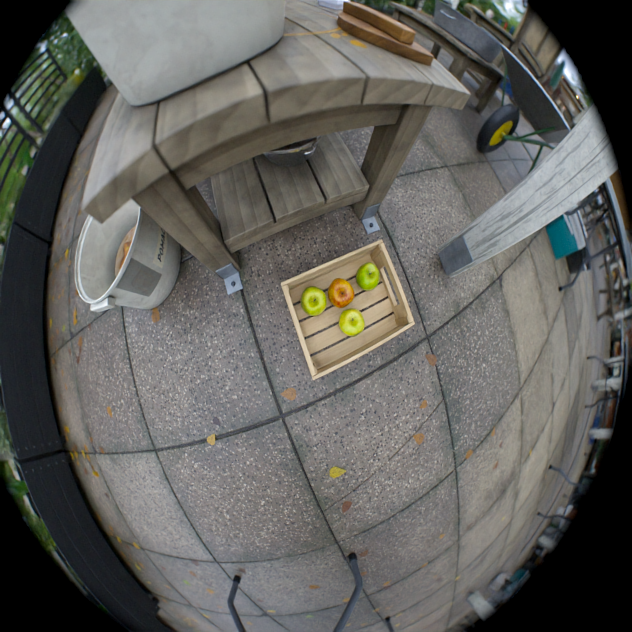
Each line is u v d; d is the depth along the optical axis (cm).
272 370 53.9
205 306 57.2
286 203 45.8
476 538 33.0
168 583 29.1
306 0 26.4
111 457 45.1
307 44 17.0
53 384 48.4
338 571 37.9
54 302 57.3
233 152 24.9
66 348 53.0
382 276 56.1
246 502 45.6
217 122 15.4
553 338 51.9
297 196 46.2
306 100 16.8
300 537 42.6
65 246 63.6
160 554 35.4
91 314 56.5
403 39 15.0
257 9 10.2
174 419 50.5
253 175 47.5
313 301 51.3
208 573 35.7
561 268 60.5
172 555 36.4
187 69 12.6
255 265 59.4
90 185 13.2
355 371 53.6
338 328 55.1
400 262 60.0
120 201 16.1
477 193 66.4
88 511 29.9
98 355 53.4
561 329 52.3
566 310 54.4
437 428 49.3
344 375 53.5
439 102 19.4
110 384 51.5
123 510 39.3
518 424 45.5
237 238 45.3
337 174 47.5
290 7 23.6
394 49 16.9
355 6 15.8
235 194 46.5
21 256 34.1
